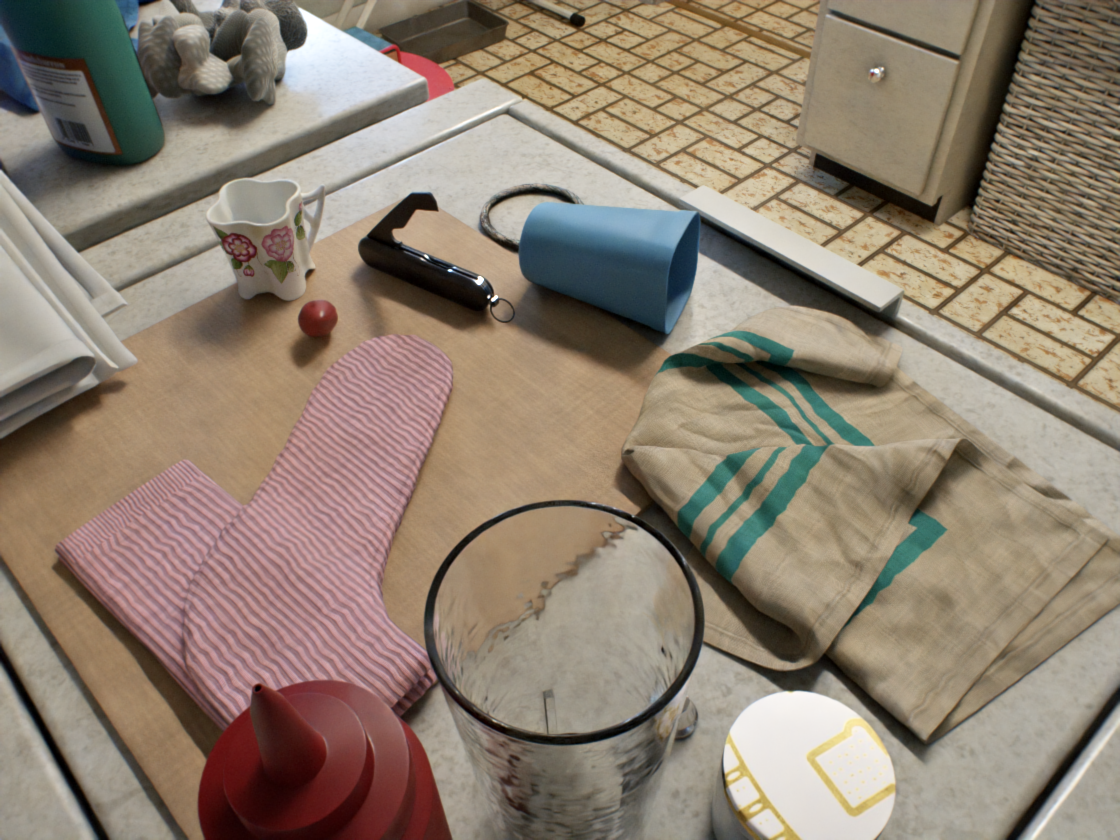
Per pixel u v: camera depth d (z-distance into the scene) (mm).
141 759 388
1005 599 432
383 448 493
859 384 533
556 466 492
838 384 533
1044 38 1805
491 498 479
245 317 583
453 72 2776
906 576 440
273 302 592
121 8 897
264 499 468
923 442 477
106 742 398
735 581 432
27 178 706
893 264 2092
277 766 197
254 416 523
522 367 545
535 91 2684
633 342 558
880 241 2152
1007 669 409
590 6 3073
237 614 416
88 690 414
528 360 549
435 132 738
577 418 516
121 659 420
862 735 341
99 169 713
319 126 755
